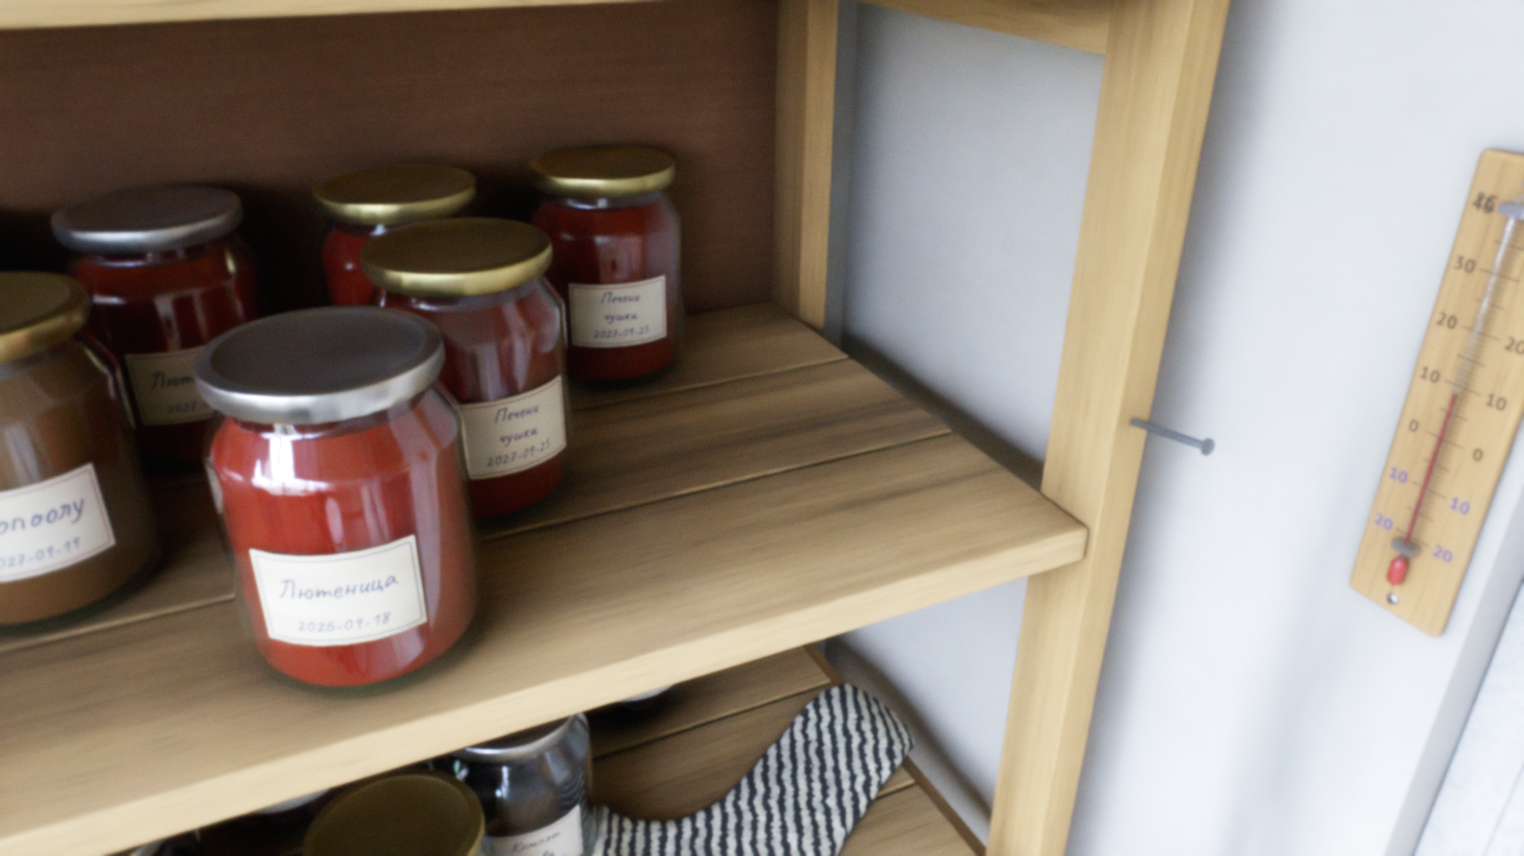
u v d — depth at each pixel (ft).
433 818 1.920
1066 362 1.854
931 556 1.793
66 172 2.027
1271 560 1.821
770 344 2.558
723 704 2.839
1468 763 1.664
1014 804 2.257
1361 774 1.742
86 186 2.050
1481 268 1.400
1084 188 2.044
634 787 2.582
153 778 1.340
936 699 2.896
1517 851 1.624
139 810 1.310
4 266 2.045
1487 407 1.427
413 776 1.999
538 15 2.280
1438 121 1.437
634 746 2.714
